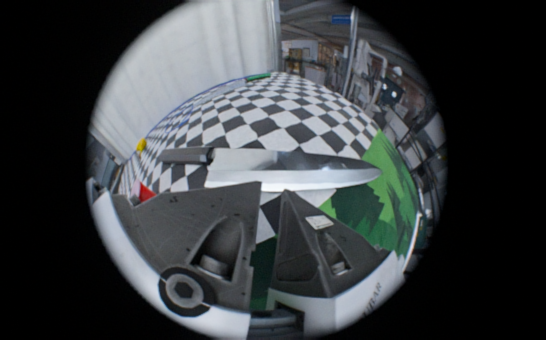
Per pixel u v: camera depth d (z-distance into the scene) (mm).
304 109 174
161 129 222
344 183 87
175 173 118
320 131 140
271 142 132
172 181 111
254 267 62
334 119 158
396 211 52
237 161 106
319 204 89
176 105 315
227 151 114
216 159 109
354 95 1175
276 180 94
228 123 162
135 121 158
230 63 313
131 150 212
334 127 145
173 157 110
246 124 156
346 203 87
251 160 106
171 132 186
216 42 167
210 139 146
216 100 236
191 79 278
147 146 189
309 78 1633
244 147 131
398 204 55
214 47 191
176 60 135
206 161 105
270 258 67
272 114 166
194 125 178
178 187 105
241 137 141
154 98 192
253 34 190
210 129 160
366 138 132
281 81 292
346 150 120
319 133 138
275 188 91
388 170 95
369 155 116
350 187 95
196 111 219
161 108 263
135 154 197
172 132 184
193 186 106
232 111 184
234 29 130
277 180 94
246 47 264
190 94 339
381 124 1520
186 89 302
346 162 99
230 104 205
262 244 76
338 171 94
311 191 96
